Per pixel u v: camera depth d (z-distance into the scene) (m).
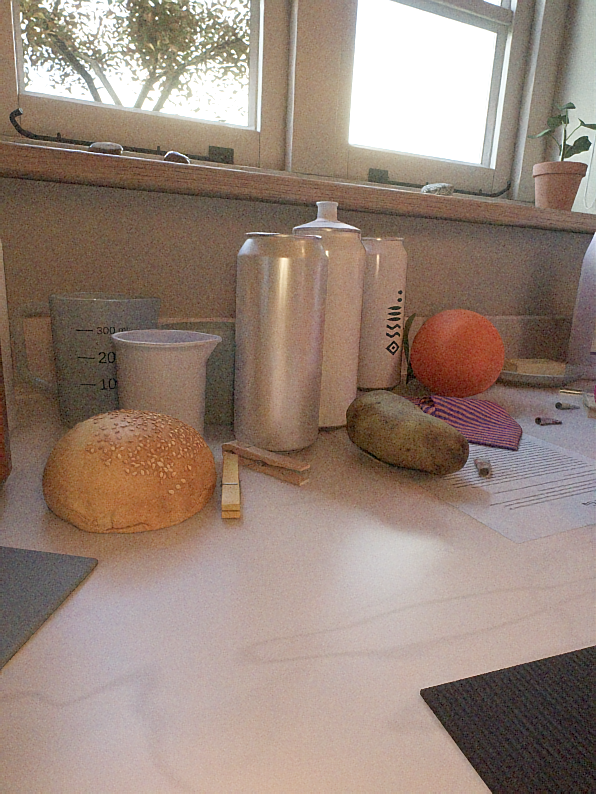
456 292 0.764
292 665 0.198
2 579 0.233
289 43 0.764
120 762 0.157
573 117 0.943
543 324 0.824
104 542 0.274
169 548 0.271
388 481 0.368
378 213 0.684
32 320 0.513
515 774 0.157
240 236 0.606
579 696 0.187
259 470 0.373
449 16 0.892
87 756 0.158
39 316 0.535
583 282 0.730
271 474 0.367
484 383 0.568
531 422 0.526
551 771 0.158
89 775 0.153
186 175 0.537
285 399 0.387
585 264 0.726
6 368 0.409
